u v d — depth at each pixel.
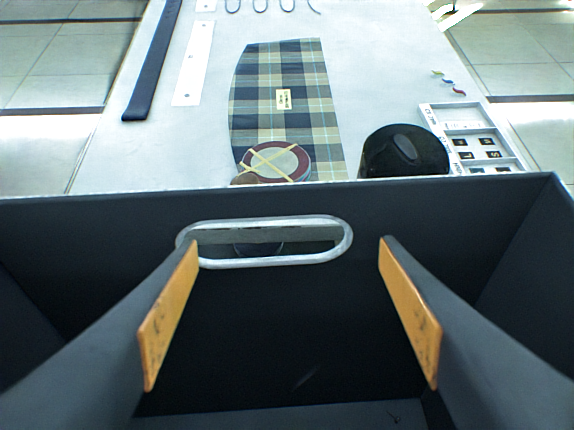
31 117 2.158
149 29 1.006
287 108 0.781
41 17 2.959
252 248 1.301
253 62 0.895
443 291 0.111
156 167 0.675
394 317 0.348
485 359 0.083
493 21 2.877
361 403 0.475
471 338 0.090
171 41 0.964
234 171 0.668
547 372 0.079
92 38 2.741
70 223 0.245
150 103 0.791
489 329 0.094
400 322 0.354
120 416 0.086
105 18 2.943
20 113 2.182
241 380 0.416
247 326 0.342
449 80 0.829
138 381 0.096
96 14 2.988
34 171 1.883
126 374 0.089
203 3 1.104
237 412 0.469
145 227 0.252
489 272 0.310
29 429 0.068
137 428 0.458
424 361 0.105
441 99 0.801
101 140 0.723
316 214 0.253
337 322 0.347
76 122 2.128
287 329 0.350
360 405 0.473
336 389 0.449
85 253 0.265
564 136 2.031
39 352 0.303
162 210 0.243
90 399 0.076
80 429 0.071
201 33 0.988
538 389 0.075
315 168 0.670
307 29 1.001
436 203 0.253
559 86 2.328
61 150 1.980
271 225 0.593
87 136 2.051
